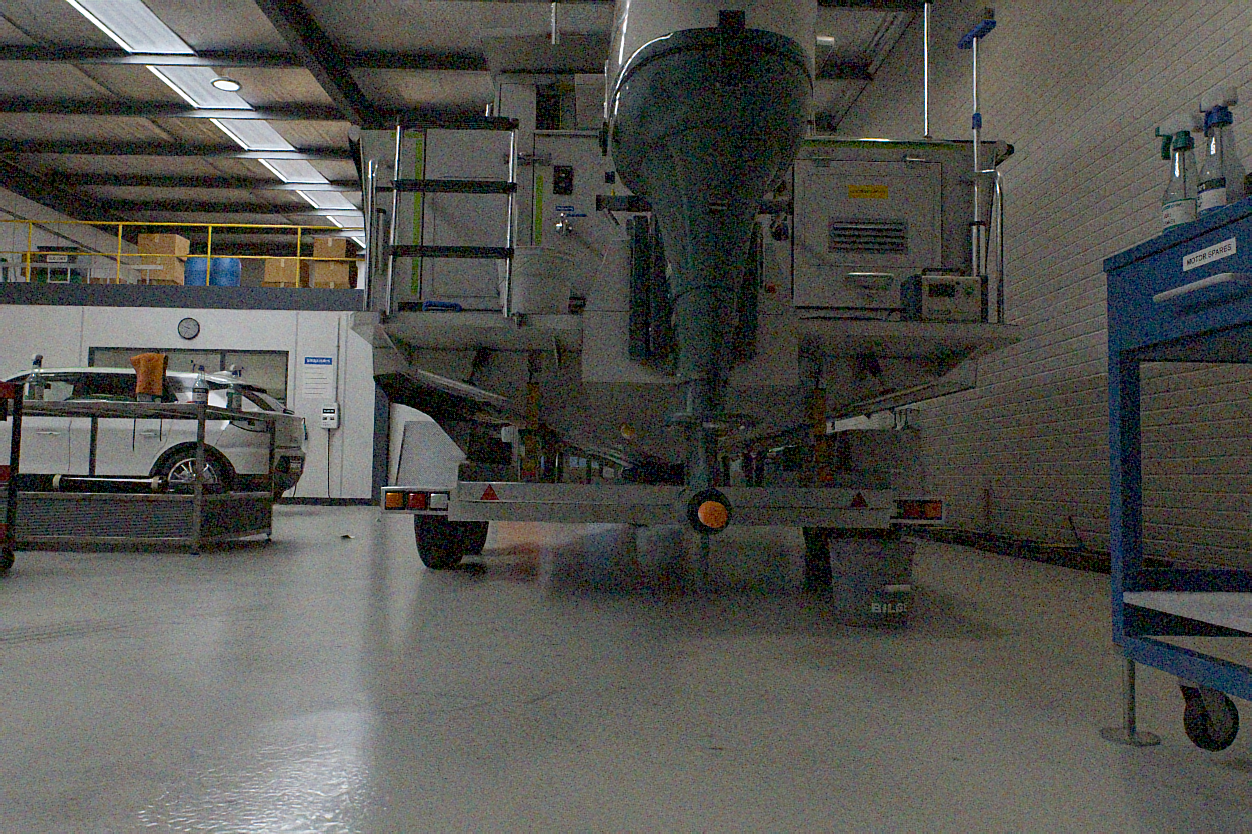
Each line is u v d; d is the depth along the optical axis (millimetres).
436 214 3583
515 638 2680
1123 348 1740
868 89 11091
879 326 3019
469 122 3051
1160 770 1545
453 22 9794
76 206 16790
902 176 3595
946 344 3200
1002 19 7301
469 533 5373
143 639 2555
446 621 2965
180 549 5433
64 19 9928
